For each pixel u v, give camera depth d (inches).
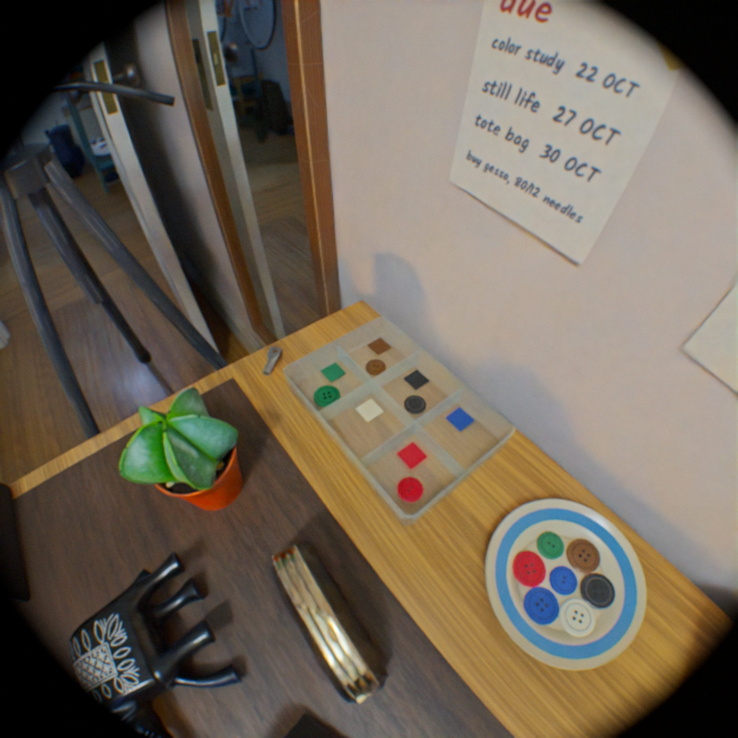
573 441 13.30
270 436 13.75
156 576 9.36
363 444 13.65
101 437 13.56
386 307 19.09
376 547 11.39
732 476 8.89
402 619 10.08
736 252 6.72
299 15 11.62
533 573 10.57
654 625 9.76
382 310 19.56
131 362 54.58
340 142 15.30
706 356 8.16
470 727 8.36
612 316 9.84
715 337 7.81
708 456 9.29
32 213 88.26
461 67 9.46
